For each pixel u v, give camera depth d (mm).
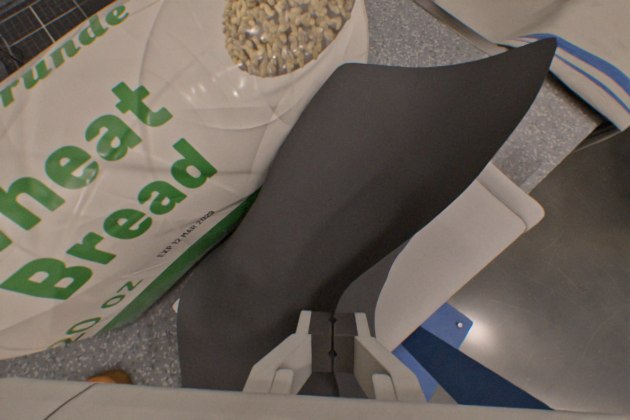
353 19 120
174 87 95
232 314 136
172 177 105
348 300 114
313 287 134
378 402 51
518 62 90
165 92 94
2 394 52
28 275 91
